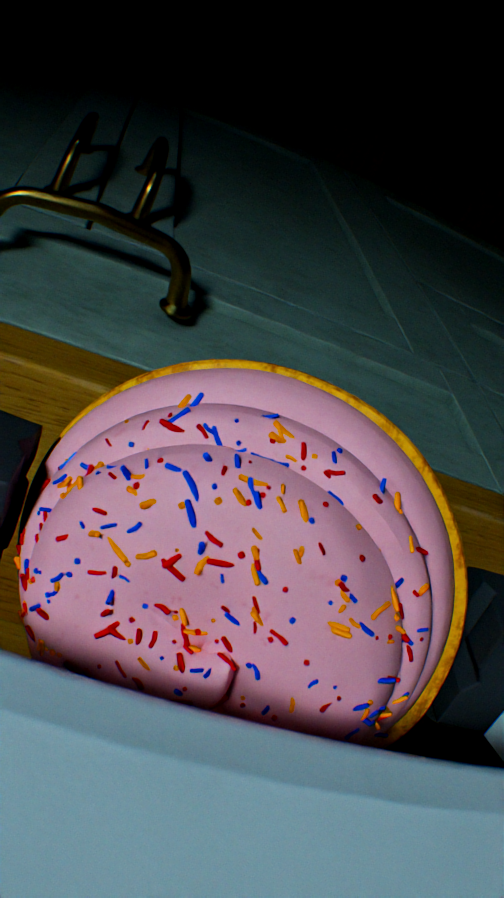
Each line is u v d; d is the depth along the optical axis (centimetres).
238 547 6.9
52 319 36.1
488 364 63.0
